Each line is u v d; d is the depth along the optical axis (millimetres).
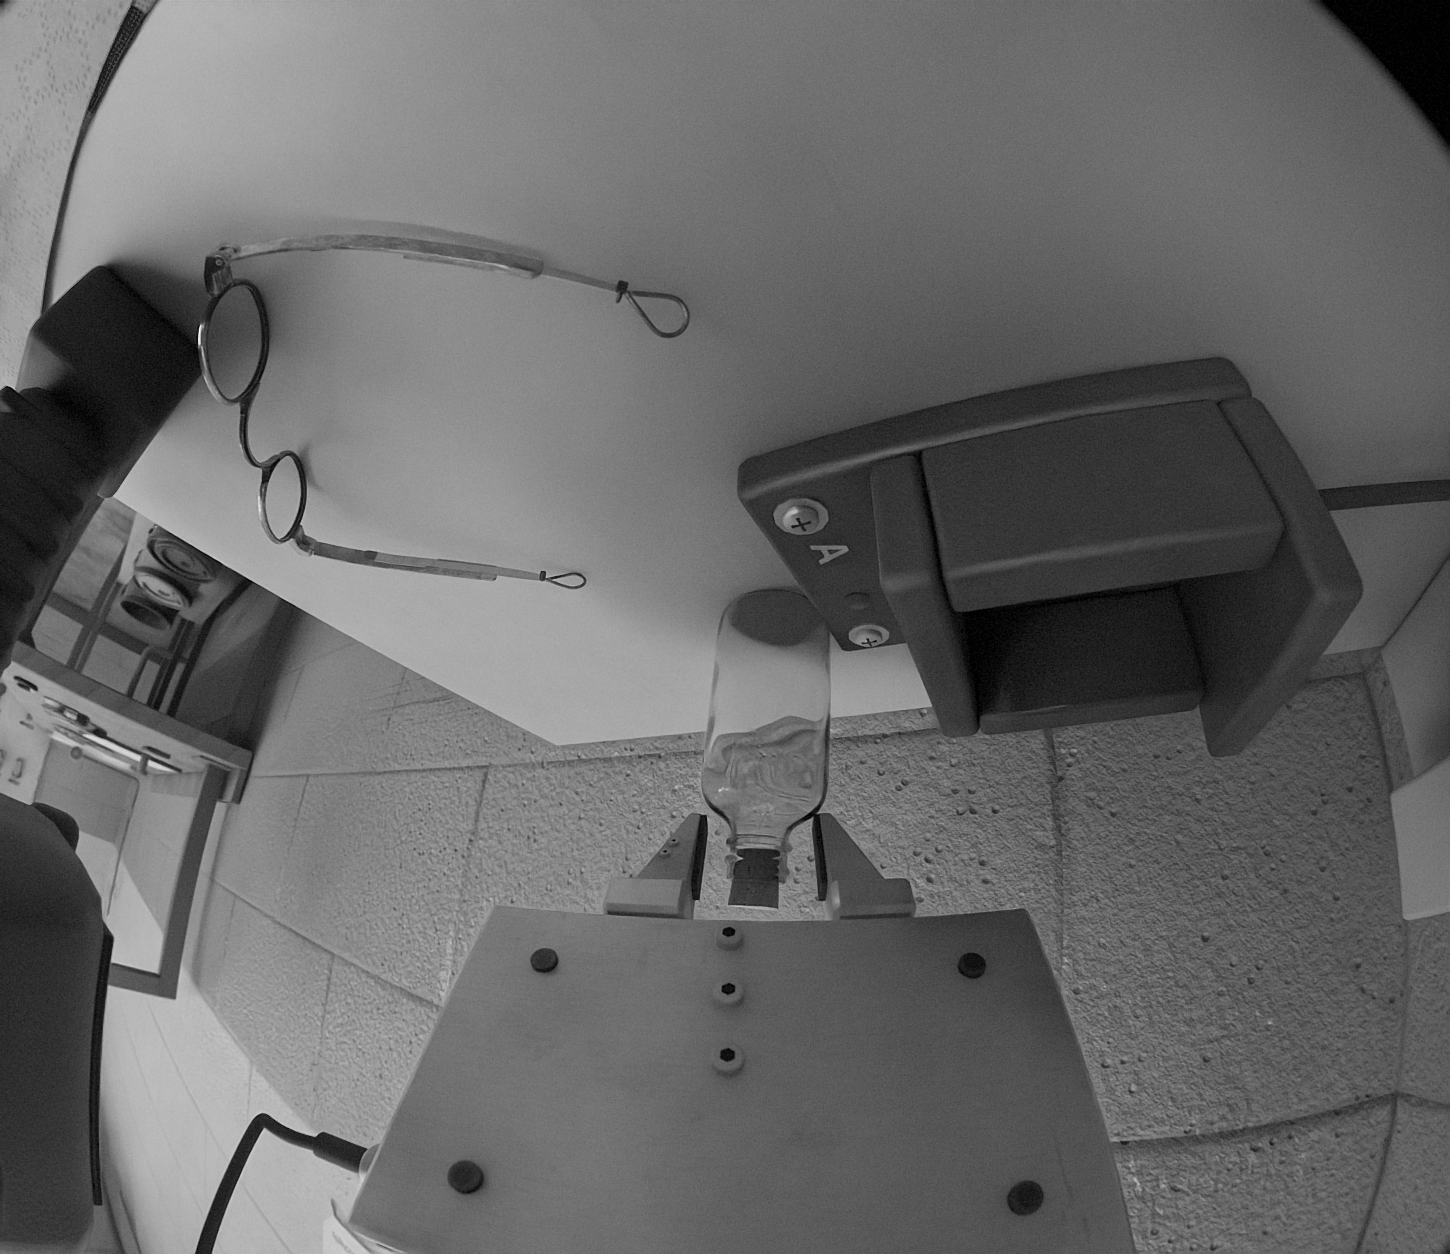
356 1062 449
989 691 145
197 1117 633
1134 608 127
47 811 104
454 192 75
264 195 68
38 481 73
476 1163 73
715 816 354
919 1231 56
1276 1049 126
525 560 189
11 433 64
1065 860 233
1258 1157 106
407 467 149
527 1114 82
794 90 54
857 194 70
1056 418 90
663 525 164
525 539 178
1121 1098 165
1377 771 134
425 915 472
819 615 173
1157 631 120
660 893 137
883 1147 70
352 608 234
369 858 560
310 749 772
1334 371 54
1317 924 136
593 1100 85
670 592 196
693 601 200
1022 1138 65
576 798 426
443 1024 100
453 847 485
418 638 255
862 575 150
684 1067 90
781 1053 90
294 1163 444
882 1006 96
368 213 77
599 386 119
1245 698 84
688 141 65
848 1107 79
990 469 94
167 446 137
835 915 127
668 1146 76
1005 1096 73
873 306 90
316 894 604
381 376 118
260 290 90
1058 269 70
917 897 267
